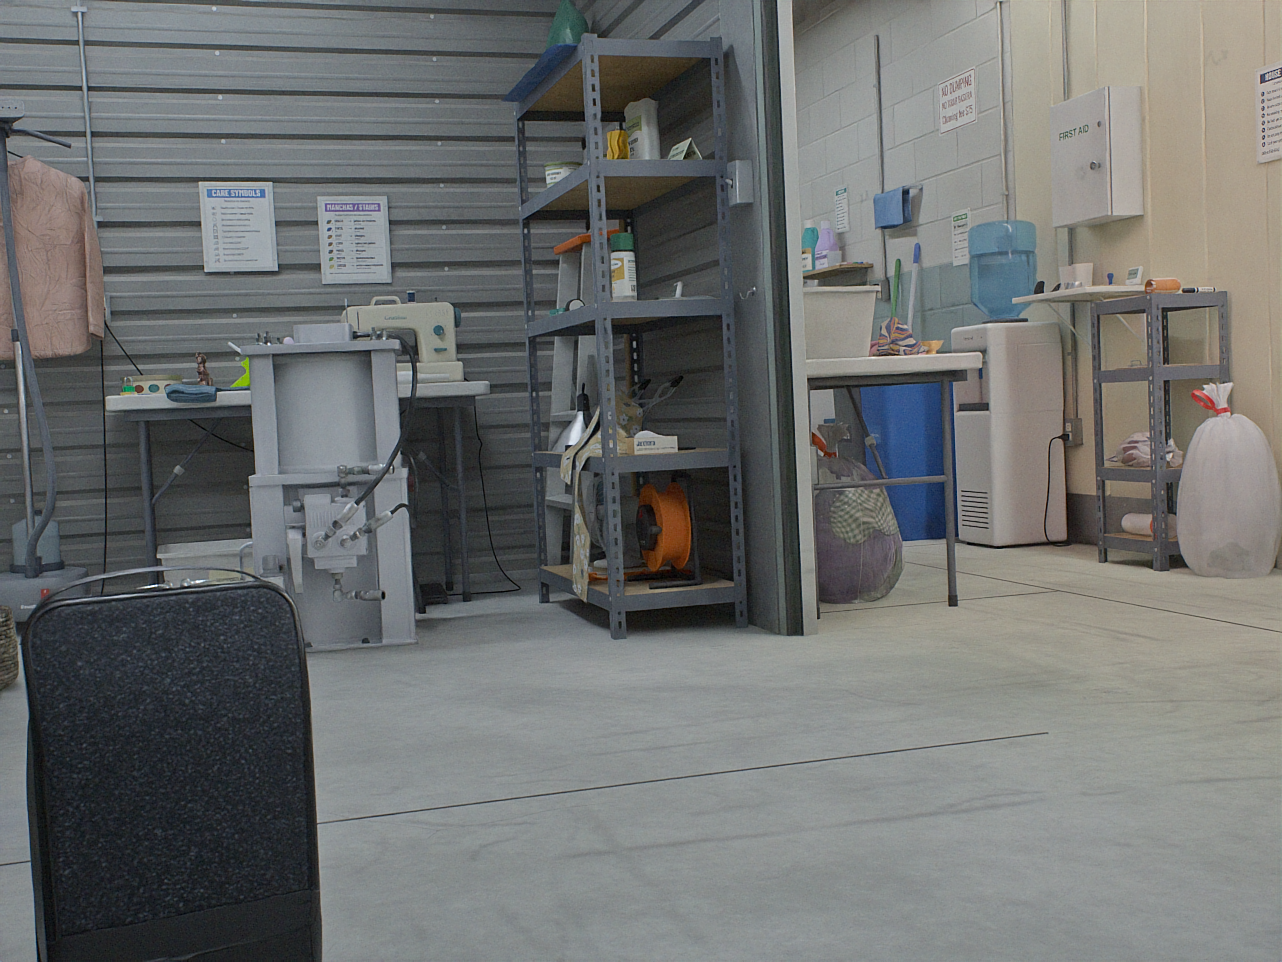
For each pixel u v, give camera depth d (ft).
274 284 17.524
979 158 21.524
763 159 12.983
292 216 17.559
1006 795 7.681
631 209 16.373
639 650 12.750
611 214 16.318
